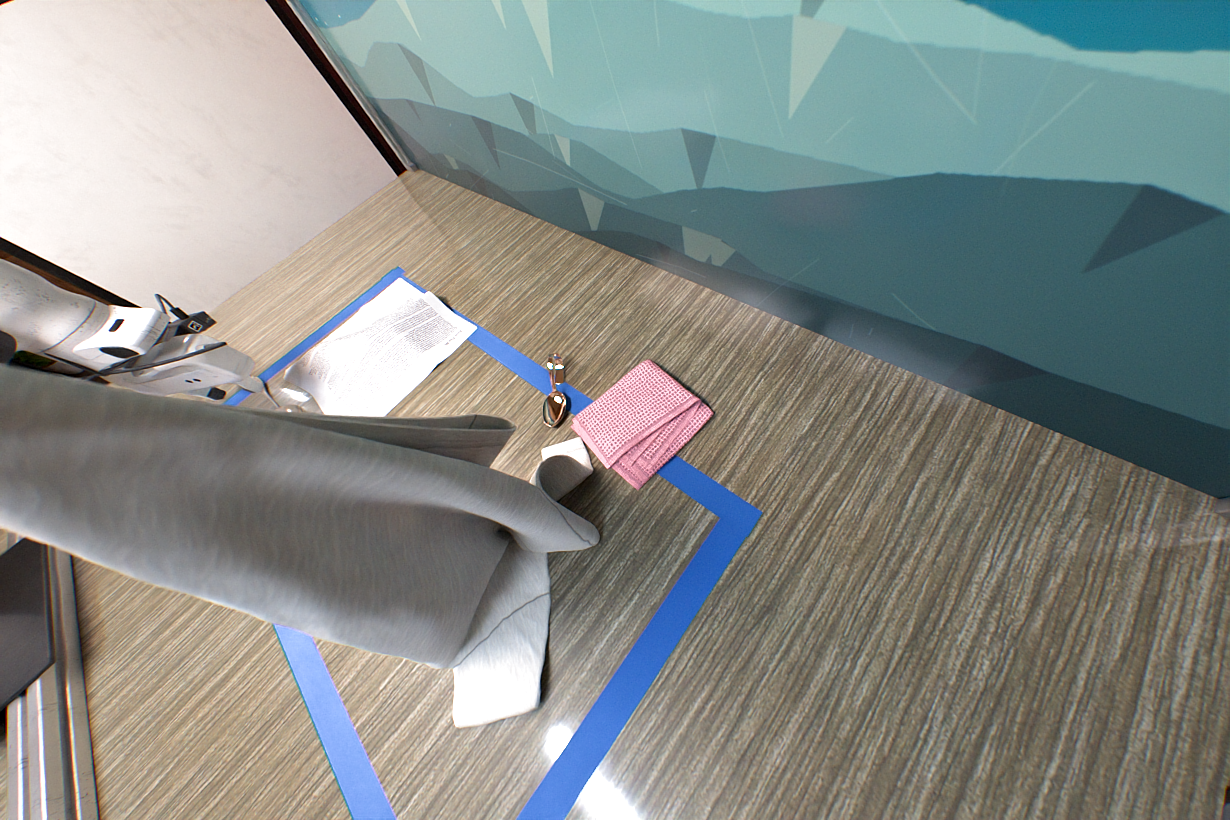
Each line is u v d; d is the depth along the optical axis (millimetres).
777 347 539
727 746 343
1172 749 291
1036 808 290
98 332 458
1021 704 319
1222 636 315
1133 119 226
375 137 1185
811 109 330
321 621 217
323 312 809
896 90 285
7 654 492
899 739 323
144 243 935
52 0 713
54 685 477
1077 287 305
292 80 994
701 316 595
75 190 827
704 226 519
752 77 341
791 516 426
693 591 409
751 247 494
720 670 371
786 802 318
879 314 446
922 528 395
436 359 659
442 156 895
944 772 309
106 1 753
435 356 662
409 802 369
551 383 559
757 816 318
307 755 406
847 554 397
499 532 465
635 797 338
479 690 388
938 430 440
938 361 443
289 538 191
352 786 385
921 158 306
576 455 513
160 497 144
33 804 400
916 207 335
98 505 131
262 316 850
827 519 417
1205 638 316
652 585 420
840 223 392
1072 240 285
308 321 804
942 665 340
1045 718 312
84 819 408
